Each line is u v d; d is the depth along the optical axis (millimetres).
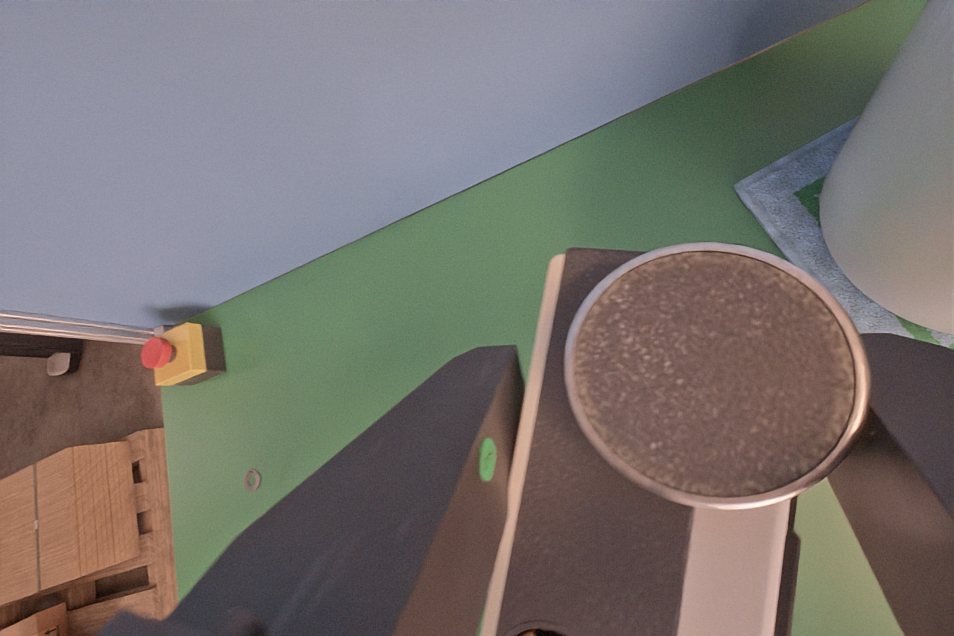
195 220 433
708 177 420
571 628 80
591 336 78
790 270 67
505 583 87
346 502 69
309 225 497
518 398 100
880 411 60
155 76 282
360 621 51
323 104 340
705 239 412
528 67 361
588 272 91
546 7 312
